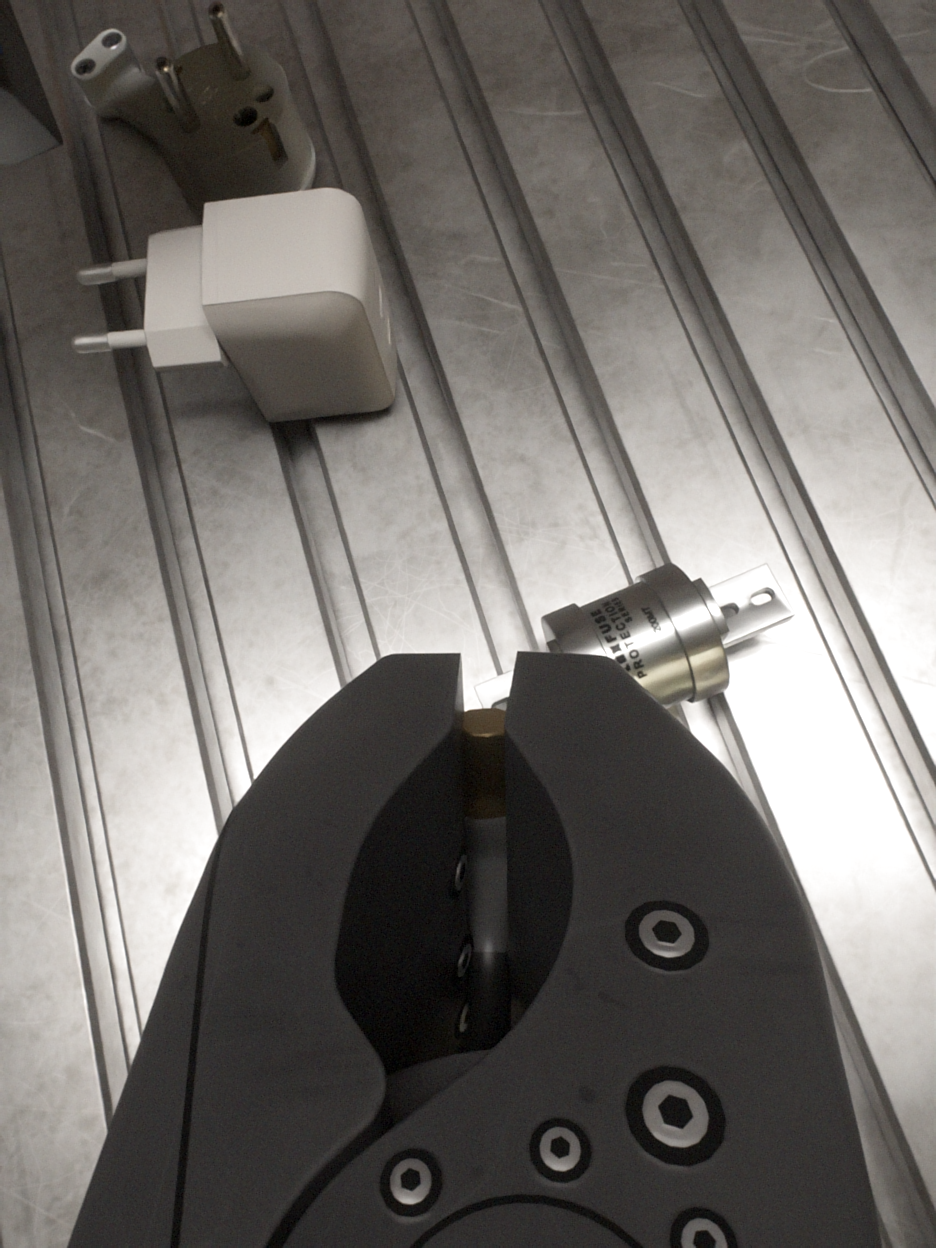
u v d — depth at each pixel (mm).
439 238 252
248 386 219
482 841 160
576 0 272
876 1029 187
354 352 209
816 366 229
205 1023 90
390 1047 132
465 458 242
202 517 236
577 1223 75
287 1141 81
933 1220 178
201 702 227
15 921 212
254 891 103
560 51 266
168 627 228
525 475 230
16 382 268
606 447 242
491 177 271
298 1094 84
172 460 255
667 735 127
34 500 256
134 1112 84
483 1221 75
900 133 260
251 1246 75
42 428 249
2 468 247
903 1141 181
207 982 94
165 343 203
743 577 199
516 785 130
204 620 241
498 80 265
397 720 132
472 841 160
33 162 275
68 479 243
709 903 99
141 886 211
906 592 211
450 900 146
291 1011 91
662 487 225
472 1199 77
